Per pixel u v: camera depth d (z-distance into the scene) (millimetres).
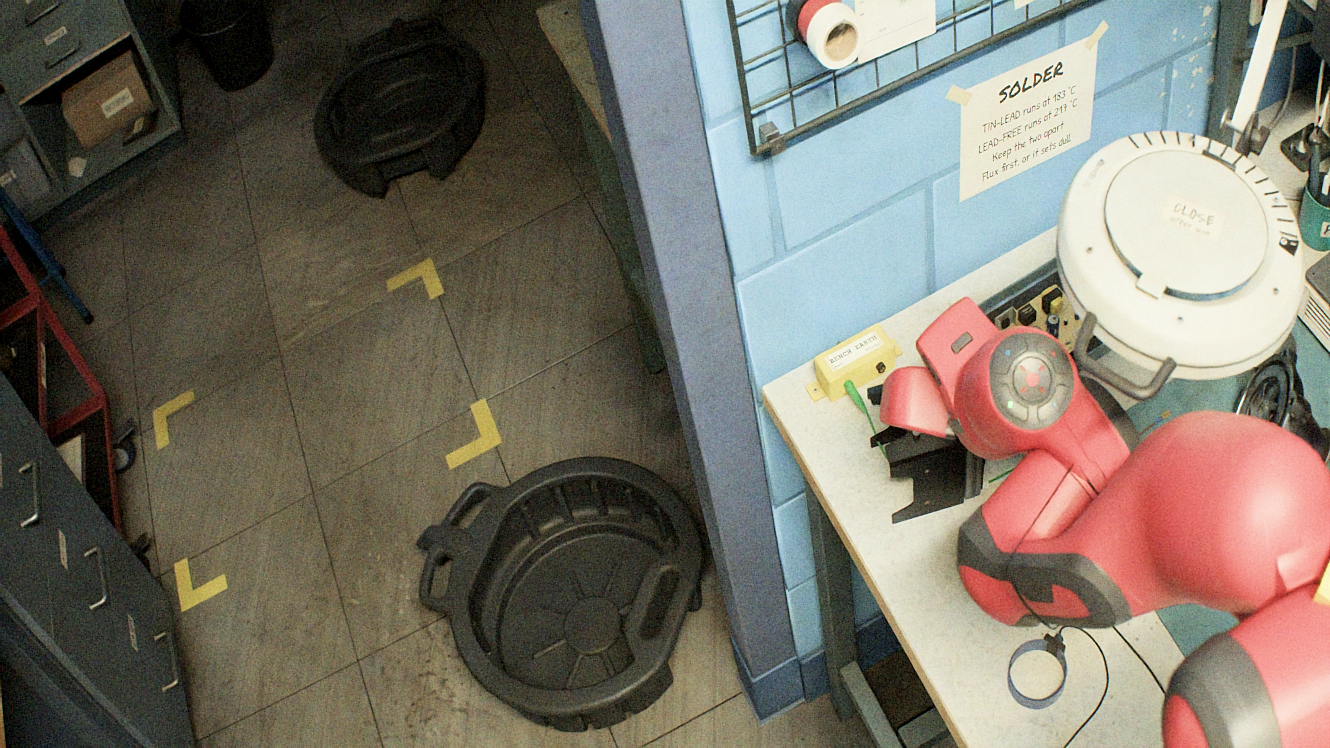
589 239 2786
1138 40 1370
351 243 2951
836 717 2018
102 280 3105
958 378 1034
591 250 2765
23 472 1791
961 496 1292
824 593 1720
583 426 2483
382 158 2877
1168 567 680
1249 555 599
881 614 1961
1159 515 680
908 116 1292
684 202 1251
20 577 1633
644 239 1306
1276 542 592
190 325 2911
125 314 2997
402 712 2182
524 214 2878
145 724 1922
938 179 1378
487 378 2607
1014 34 1280
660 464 2392
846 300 1438
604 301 2667
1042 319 1411
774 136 1206
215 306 2931
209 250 3064
